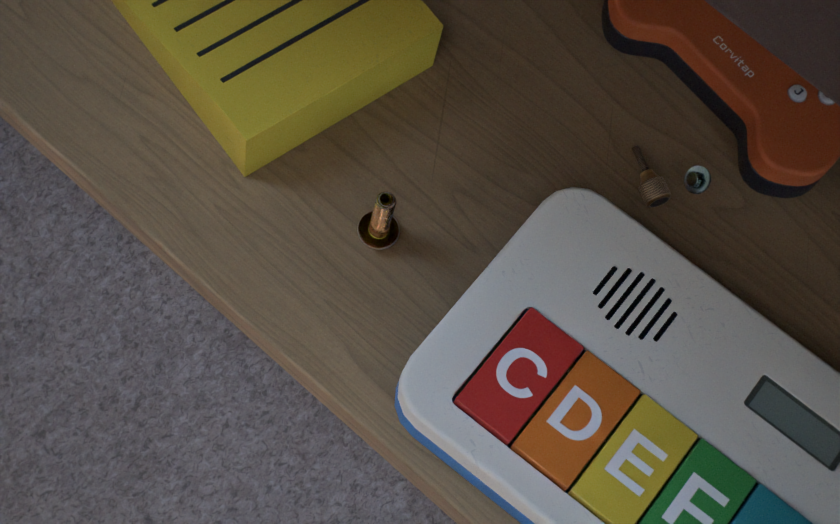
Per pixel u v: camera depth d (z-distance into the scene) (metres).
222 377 0.917
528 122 0.742
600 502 0.630
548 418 0.642
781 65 0.737
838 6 0.169
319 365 0.676
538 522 0.637
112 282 0.932
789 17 0.176
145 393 0.906
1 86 0.711
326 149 0.721
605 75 0.759
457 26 0.759
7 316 0.914
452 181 0.723
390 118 0.732
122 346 0.916
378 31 0.705
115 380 0.907
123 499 0.878
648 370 0.662
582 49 0.764
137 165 0.704
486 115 0.740
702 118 0.757
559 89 0.752
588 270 0.677
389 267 0.700
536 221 0.684
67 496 0.875
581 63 0.760
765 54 0.738
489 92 0.746
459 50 0.754
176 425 0.901
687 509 0.634
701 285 0.682
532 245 0.679
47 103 0.710
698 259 0.724
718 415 0.657
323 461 0.904
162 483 0.885
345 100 0.710
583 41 0.766
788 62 0.182
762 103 0.726
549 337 0.658
